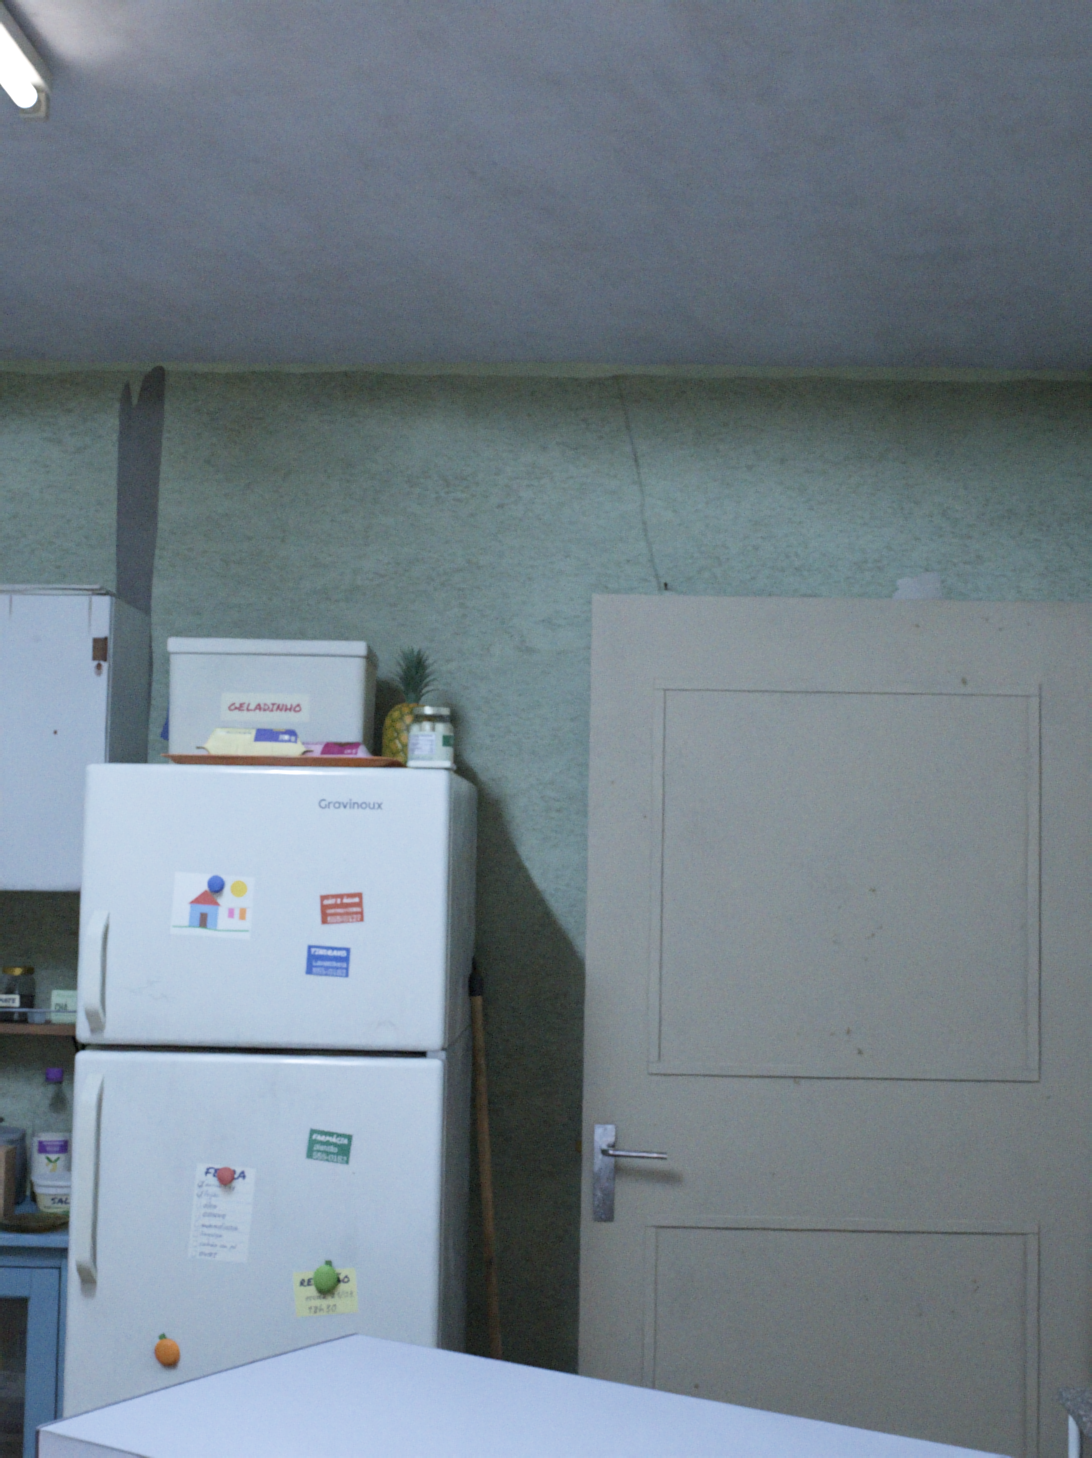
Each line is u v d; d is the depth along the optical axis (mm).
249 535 3865
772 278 3265
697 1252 3583
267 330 3645
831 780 3644
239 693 3489
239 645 3494
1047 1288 3569
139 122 2628
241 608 3855
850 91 2483
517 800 3809
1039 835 3626
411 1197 3062
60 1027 3669
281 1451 2228
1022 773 3640
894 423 3842
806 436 3846
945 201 2878
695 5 2240
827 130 2619
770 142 2669
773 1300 3574
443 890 3099
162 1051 3126
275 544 3862
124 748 3665
